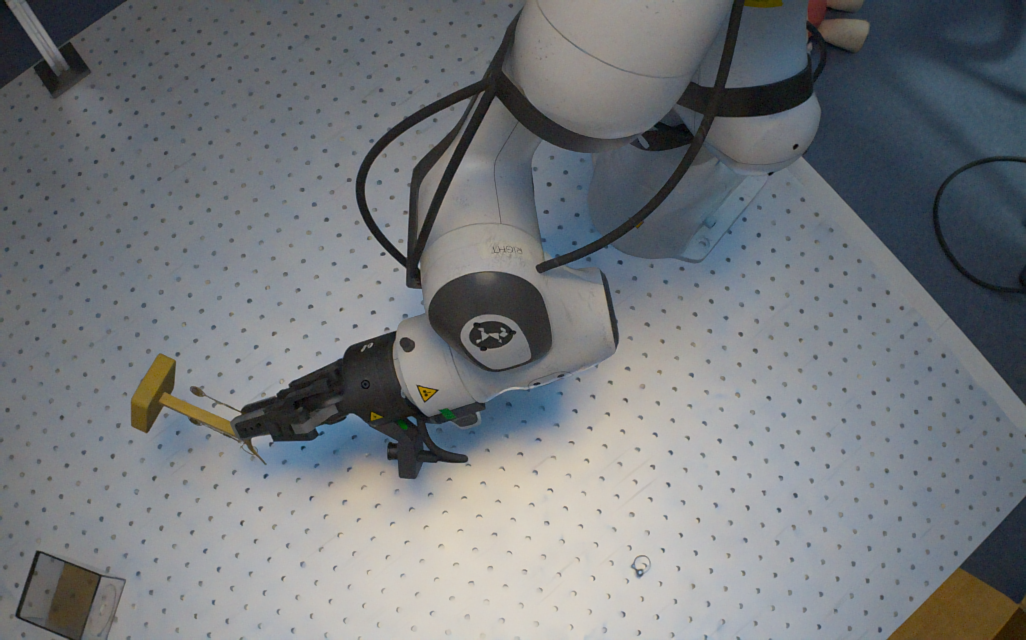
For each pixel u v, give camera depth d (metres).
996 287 1.922
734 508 1.076
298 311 1.132
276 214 1.167
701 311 1.141
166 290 1.137
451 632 1.033
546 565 1.055
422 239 0.736
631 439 1.096
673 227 1.093
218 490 1.072
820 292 1.150
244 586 1.042
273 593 1.041
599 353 0.808
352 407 0.850
